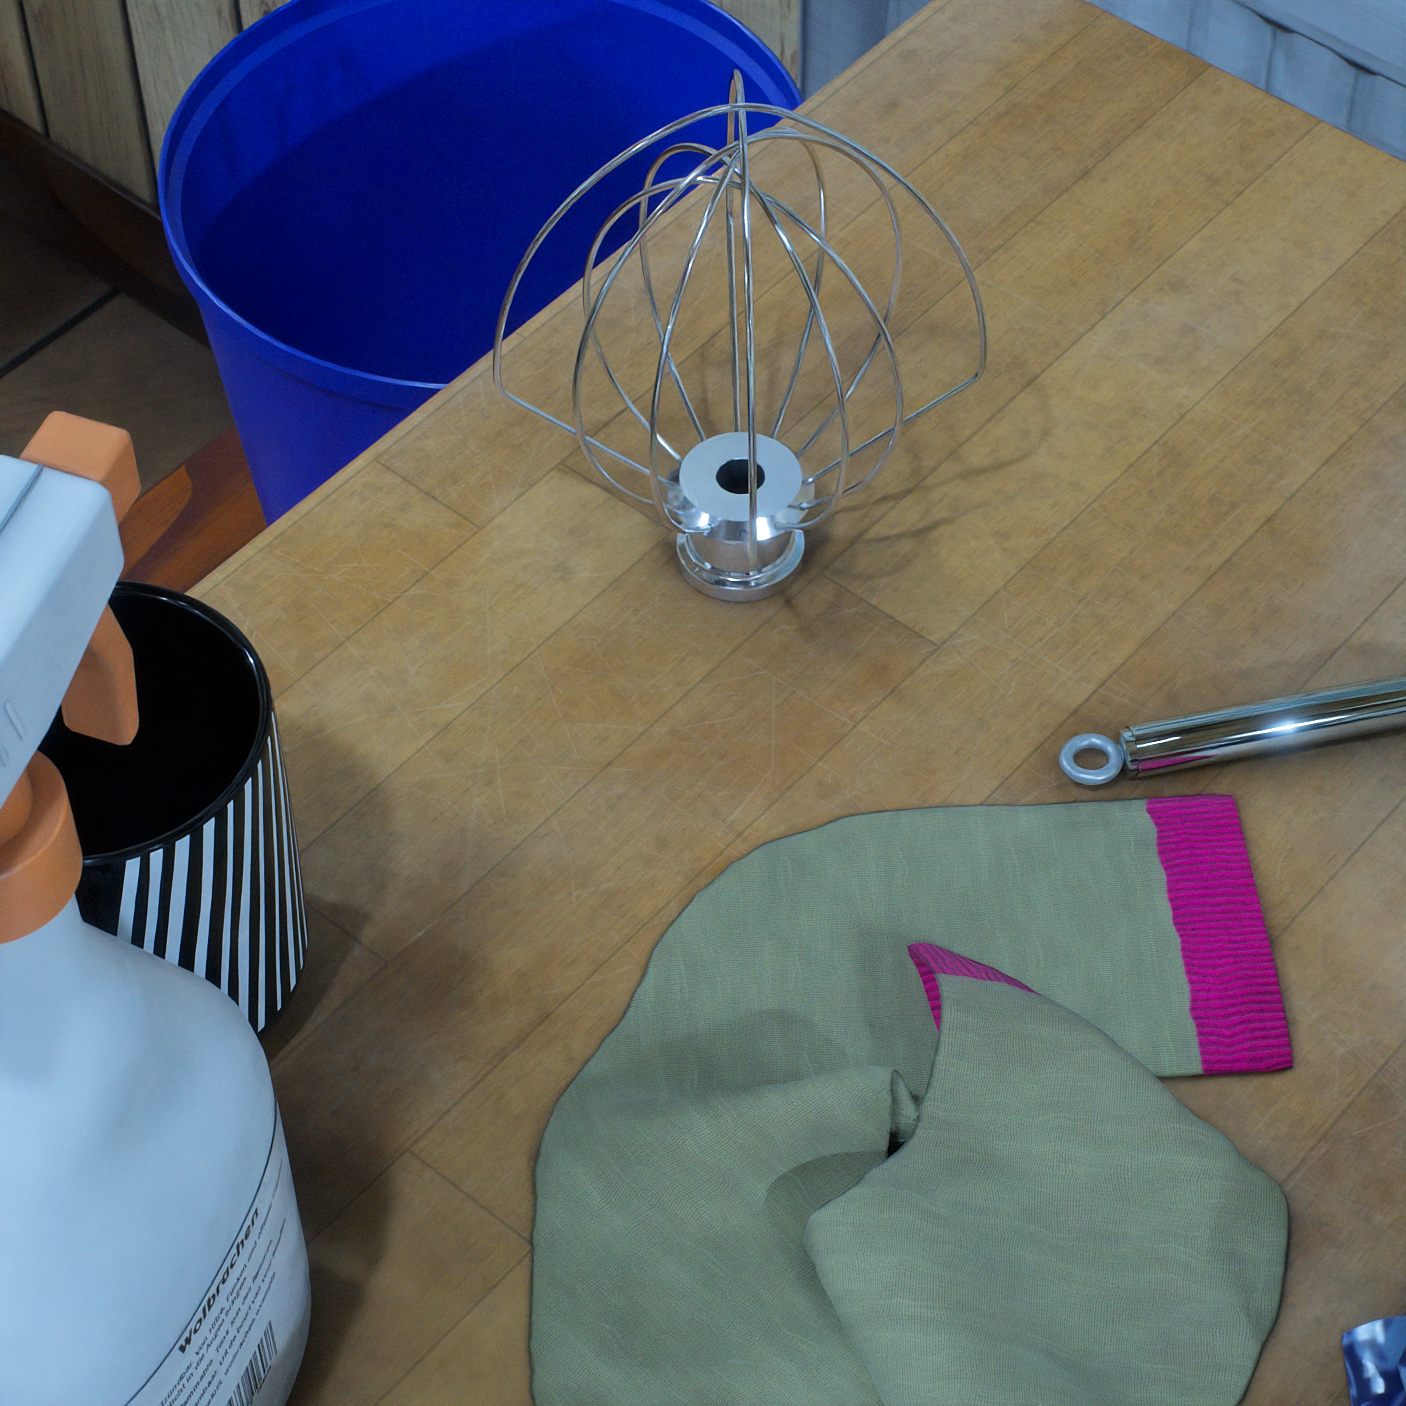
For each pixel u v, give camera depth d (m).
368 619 0.905
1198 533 0.923
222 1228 0.675
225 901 0.754
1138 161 1.020
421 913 0.842
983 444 0.945
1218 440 0.945
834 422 0.951
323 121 1.223
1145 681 0.889
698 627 0.902
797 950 0.831
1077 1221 0.776
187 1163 0.657
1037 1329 0.755
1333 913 0.840
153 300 2.037
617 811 0.863
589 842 0.856
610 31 1.215
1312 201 1.008
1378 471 0.937
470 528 0.926
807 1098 0.776
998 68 1.049
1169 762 0.861
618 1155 0.784
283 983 0.798
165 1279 0.656
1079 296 0.983
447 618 0.905
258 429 1.146
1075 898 0.841
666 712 0.883
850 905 0.840
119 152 1.965
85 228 2.041
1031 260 0.993
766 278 0.989
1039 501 0.931
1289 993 0.825
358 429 1.098
